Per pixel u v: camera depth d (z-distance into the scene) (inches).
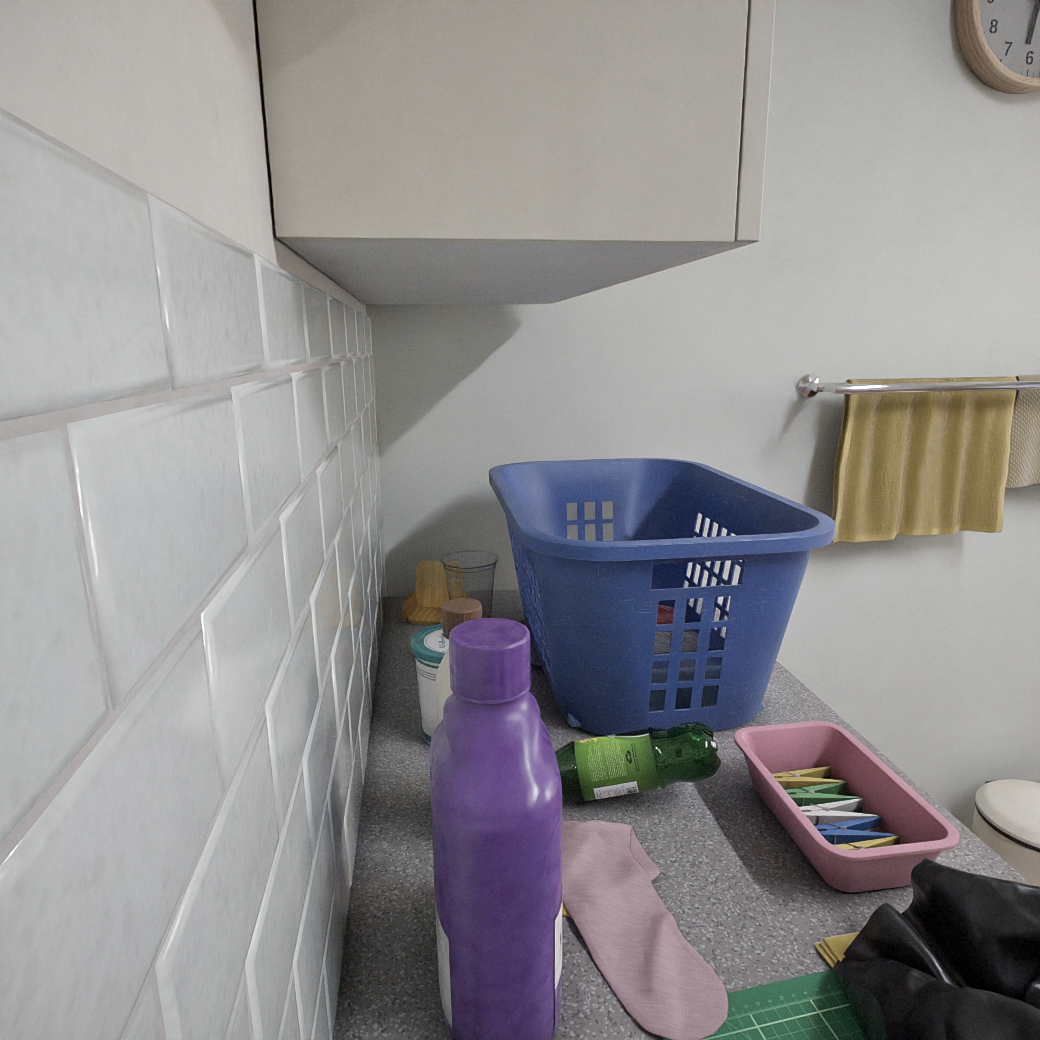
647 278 53.20
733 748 34.15
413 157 17.93
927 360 58.02
